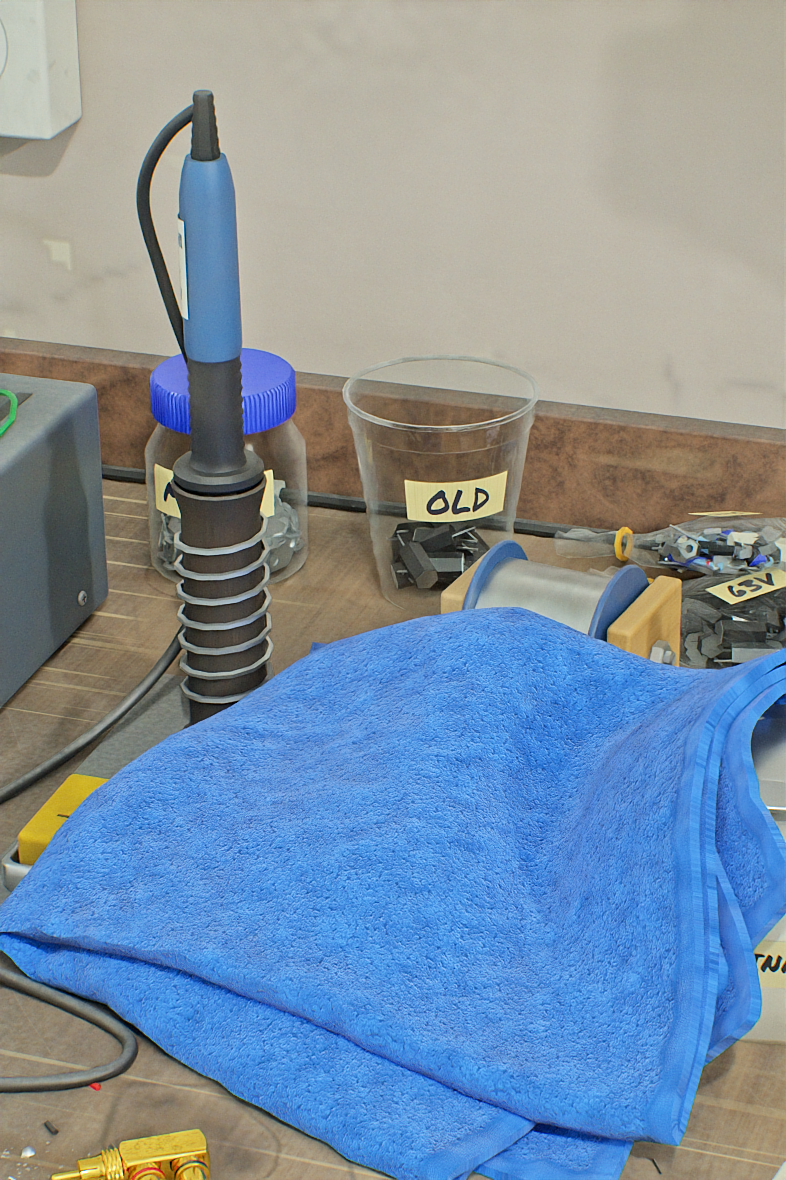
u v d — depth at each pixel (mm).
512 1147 929
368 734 1064
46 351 1401
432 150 1319
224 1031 965
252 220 1363
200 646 1141
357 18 1304
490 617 1098
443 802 1021
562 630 1093
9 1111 956
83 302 1411
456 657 1081
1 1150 938
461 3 1285
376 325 1365
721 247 1294
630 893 955
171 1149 918
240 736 1081
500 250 1329
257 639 1140
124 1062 972
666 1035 919
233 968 961
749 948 924
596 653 1087
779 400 1316
